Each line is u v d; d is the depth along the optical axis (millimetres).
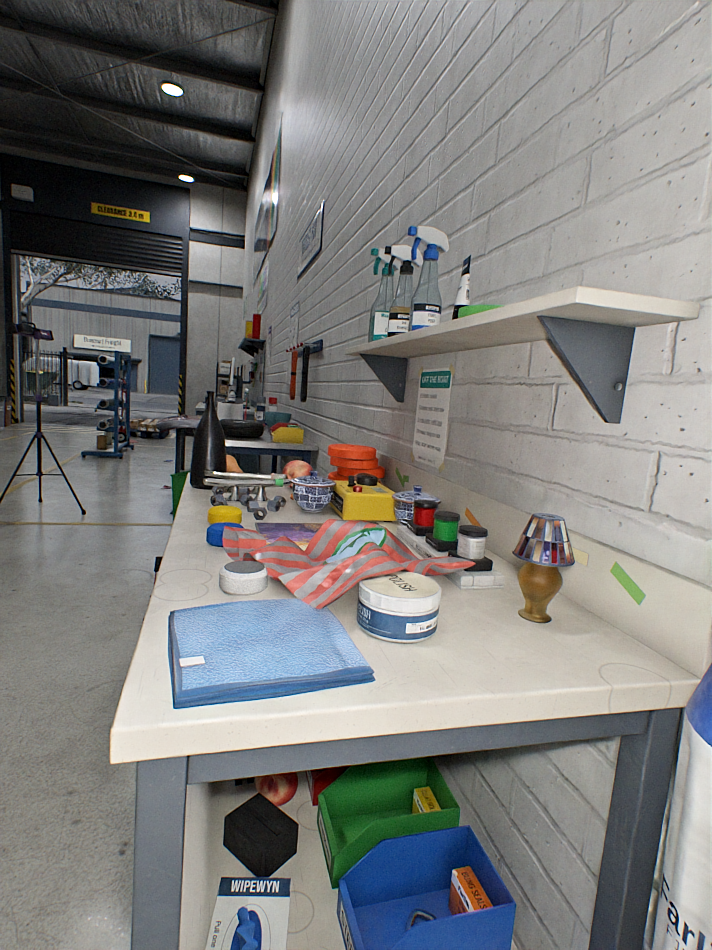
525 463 955
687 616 603
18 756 1637
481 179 1160
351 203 2304
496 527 1005
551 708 539
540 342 925
